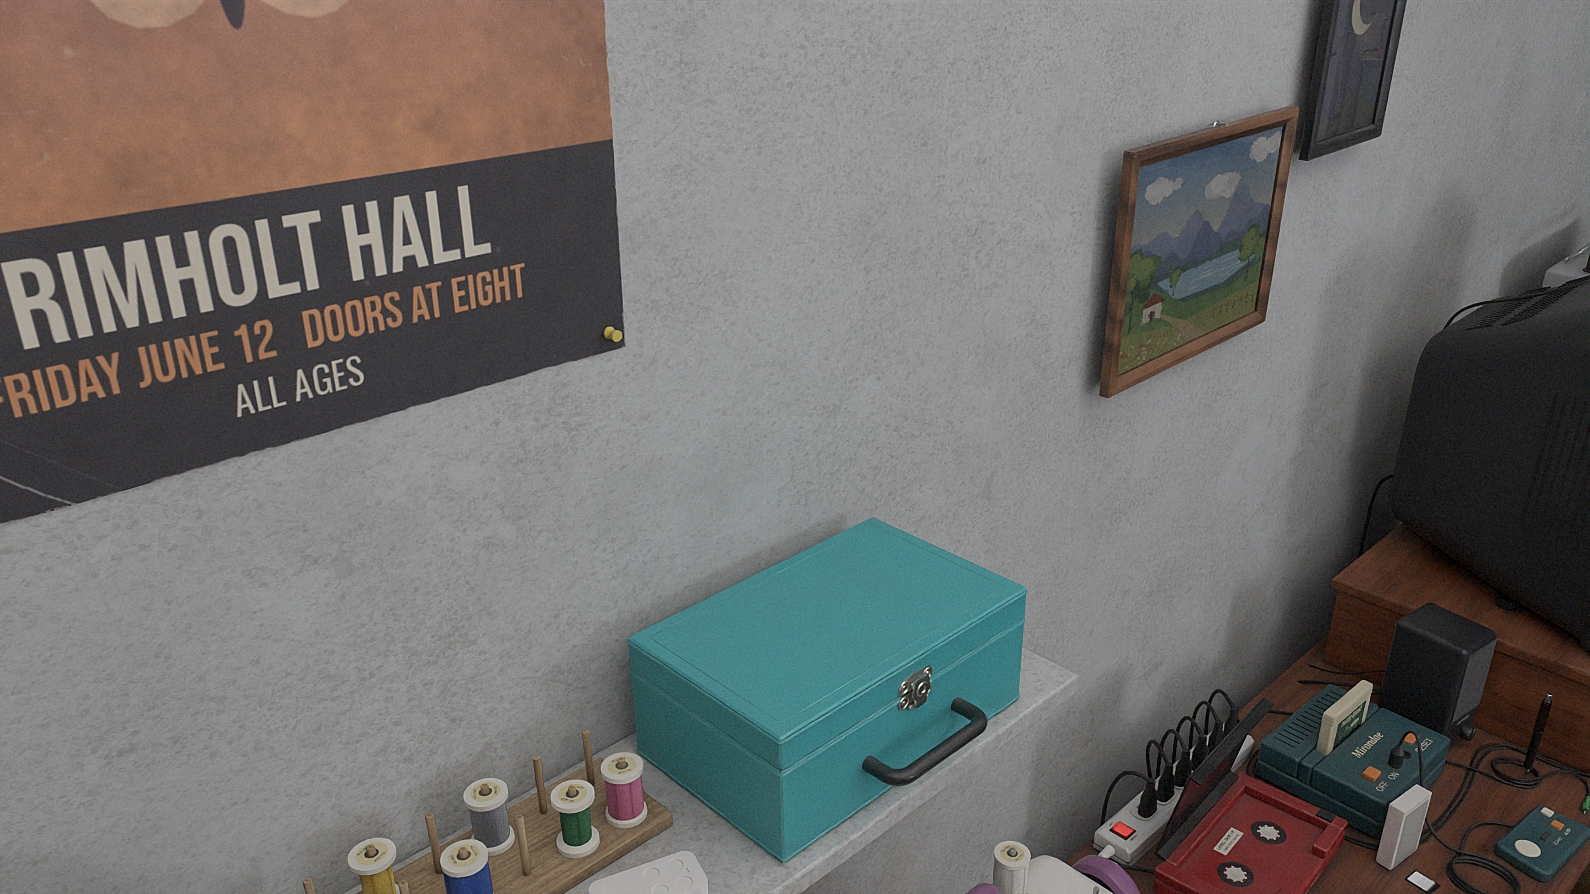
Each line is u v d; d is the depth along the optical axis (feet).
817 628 3.058
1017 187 3.733
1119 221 4.044
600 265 2.744
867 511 3.704
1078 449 4.467
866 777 2.958
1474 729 5.516
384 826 2.804
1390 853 4.868
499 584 2.823
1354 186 5.450
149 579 2.259
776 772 2.723
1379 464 6.814
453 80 2.369
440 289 2.487
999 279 3.812
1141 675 5.455
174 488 2.241
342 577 2.535
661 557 3.158
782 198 3.071
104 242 2.034
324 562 2.496
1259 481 5.715
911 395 3.681
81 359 2.063
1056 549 4.578
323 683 2.580
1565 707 5.379
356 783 2.715
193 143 2.083
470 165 2.449
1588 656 5.366
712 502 3.227
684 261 2.913
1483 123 6.327
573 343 2.758
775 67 2.926
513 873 2.761
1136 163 3.943
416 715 2.772
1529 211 7.306
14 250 1.948
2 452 2.024
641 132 2.716
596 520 2.968
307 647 2.528
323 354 2.357
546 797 2.987
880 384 3.563
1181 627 5.601
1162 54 4.063
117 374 2.110
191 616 2.336
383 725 2.718
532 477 2.795
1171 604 5.447
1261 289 4.894
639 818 2.896
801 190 3.108
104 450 2.133
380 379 2.456
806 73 3.000
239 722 2.473
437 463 2.610
